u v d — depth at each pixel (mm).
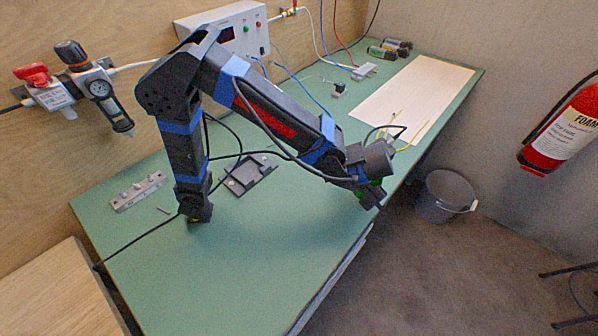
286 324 449
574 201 1166
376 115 861
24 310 568
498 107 1151
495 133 1225
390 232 1471
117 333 535
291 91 978
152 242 560
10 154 518
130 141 695
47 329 542
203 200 507
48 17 462
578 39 867
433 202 1374
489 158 1316
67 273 623
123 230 581
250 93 306
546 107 1034
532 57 974
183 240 562
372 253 1387
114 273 515
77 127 584
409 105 898
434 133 796
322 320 1174
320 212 605
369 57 1168
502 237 1439
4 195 544
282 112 328
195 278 506
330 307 1210
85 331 539
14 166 533
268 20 794
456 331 1136
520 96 1071
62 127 562
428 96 935
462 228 1481
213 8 684
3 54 444
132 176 693
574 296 1072
